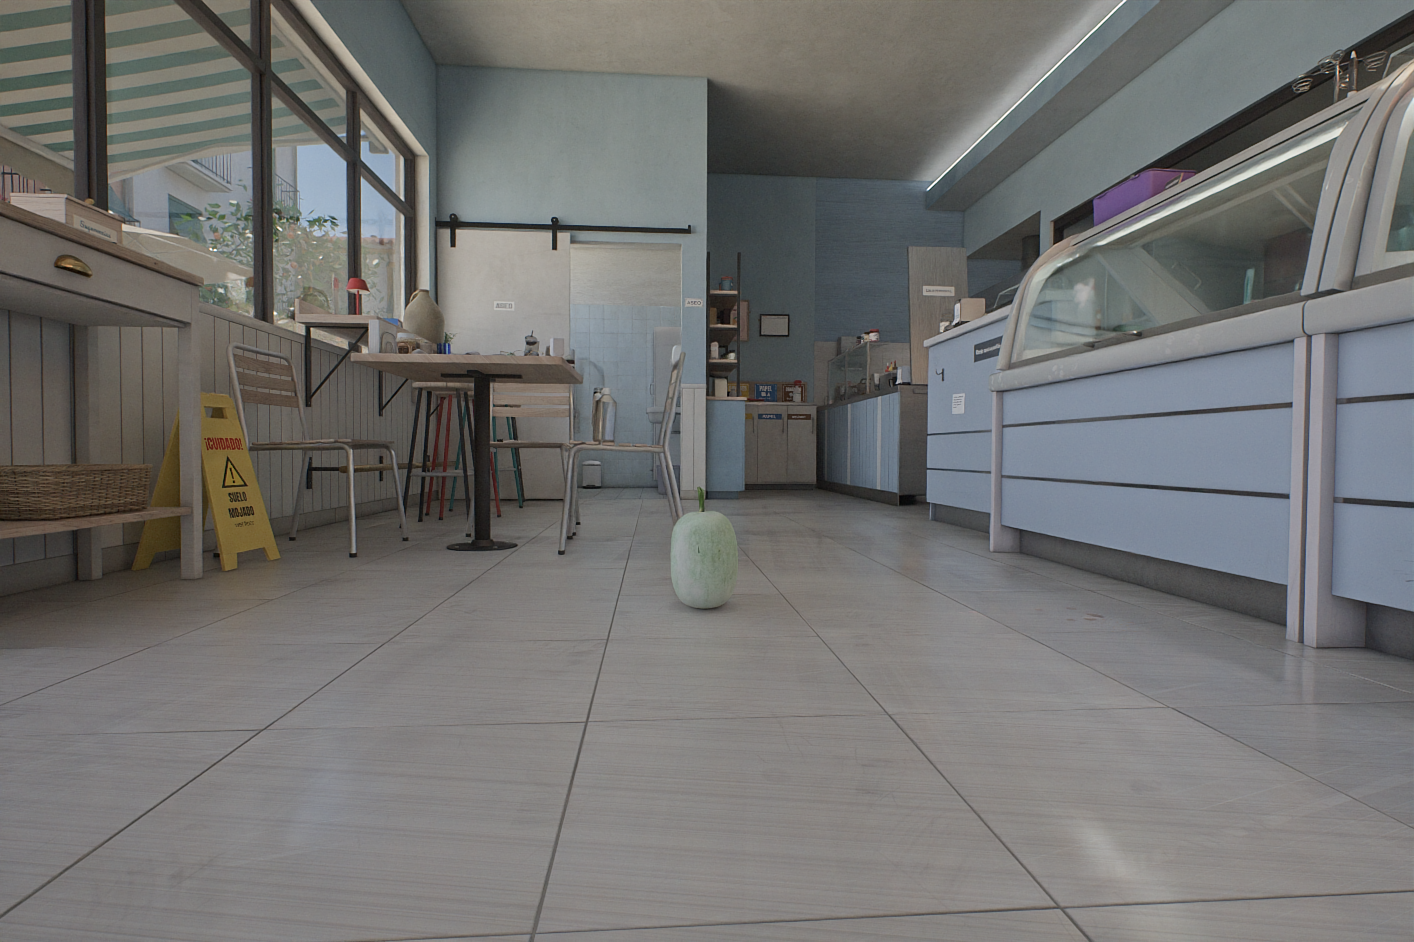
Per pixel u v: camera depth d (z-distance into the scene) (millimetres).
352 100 4310
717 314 6722
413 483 5045
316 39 3802
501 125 5601
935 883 646
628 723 1022
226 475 2378
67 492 1717
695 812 771
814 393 7828
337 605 1788
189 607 1757
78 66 2296
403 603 1816
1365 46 3471
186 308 2082
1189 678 1244
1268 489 1589
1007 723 1030
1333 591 1436
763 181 7726
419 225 5379
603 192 5678
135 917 594
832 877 654
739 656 1361
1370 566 1362
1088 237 2665
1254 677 1251
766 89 5904
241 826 738
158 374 2451
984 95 5982
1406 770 884
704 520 1732
